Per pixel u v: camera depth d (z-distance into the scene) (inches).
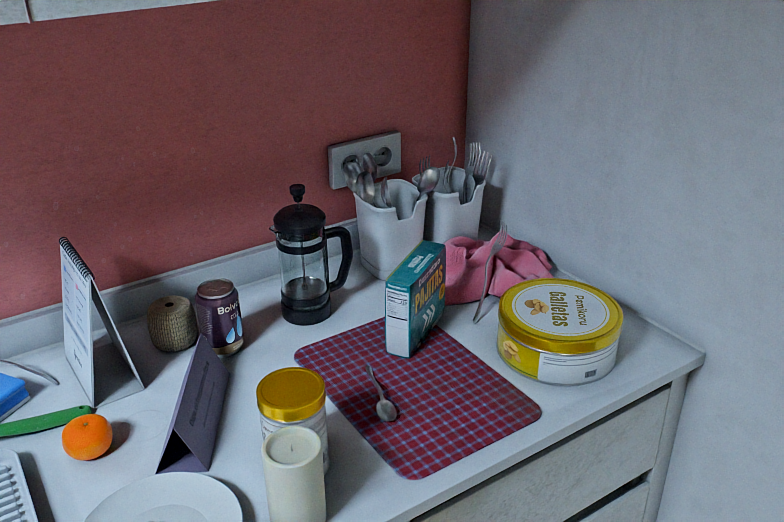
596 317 44.67
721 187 42.45
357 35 51.95
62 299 47.90
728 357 45.26
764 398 43.92
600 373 44.18
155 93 45.87
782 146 38.78
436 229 55.51
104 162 45.85
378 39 53.00
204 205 50.73
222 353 46.27
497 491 41.16
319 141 53.71
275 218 47.18
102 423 39.01
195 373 41.14
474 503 40.37
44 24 41.04
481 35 56.15
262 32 48.06
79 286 41.20
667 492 52.85
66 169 44.78
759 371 43.70
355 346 47.41
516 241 53.70
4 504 36.14
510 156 57.15
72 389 44.20
